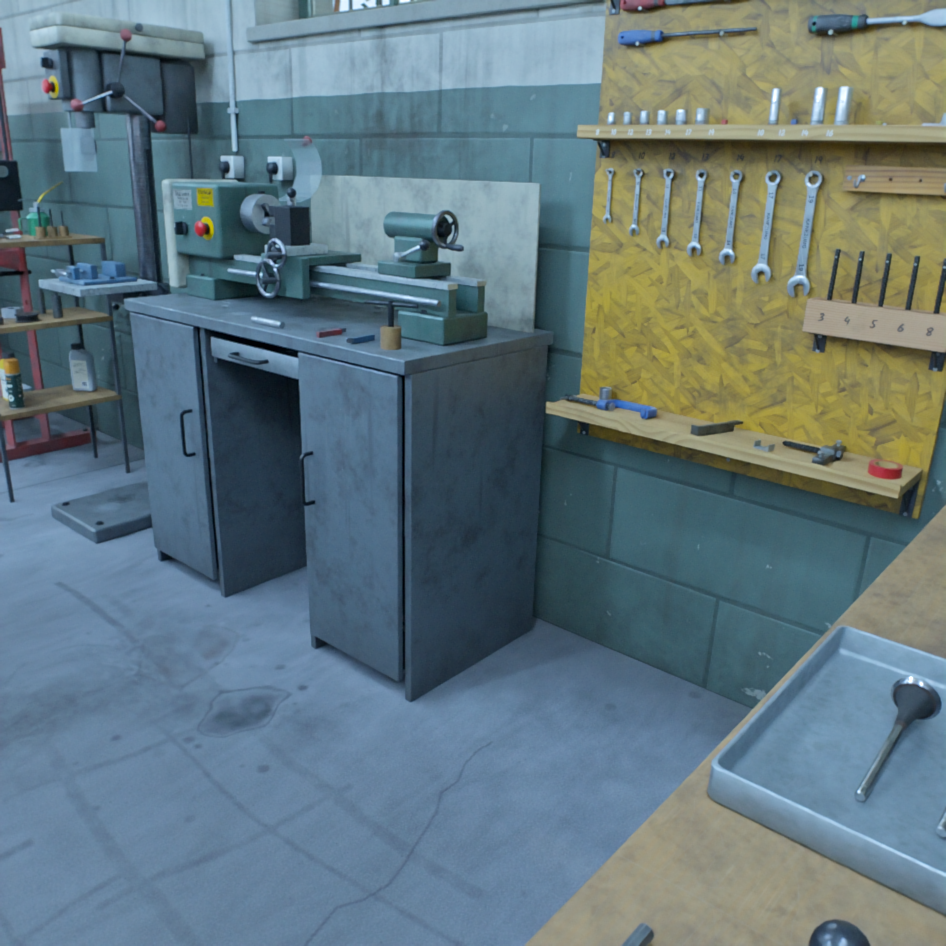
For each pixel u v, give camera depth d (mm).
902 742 488
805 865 401
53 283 2596
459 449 1870
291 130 2526
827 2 1497
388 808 1631
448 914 1399
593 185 1916
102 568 2553
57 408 3059
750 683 1961
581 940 358
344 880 1460
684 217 1774
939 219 1468
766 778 455
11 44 3541
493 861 1512
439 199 2087
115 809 1600
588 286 1967
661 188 1792
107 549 2679
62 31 2316
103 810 1596
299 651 2153
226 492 2321
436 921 1385
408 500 1794
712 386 1826
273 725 1863
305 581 2518
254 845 1528
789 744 484
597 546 2156
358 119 2338
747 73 1619
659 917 370
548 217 2015
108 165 3252
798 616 1844
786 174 1619
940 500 1597
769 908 376
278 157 2525
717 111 1675
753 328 1736
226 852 1510
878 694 534
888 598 666
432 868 1492
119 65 2447
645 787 1710
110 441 3713
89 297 3604
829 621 1800
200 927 1356
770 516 1831
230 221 2223
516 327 2028
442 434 1814
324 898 1421
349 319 2111
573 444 2129
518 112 1998
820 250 1612
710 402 1838
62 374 3962
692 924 367
